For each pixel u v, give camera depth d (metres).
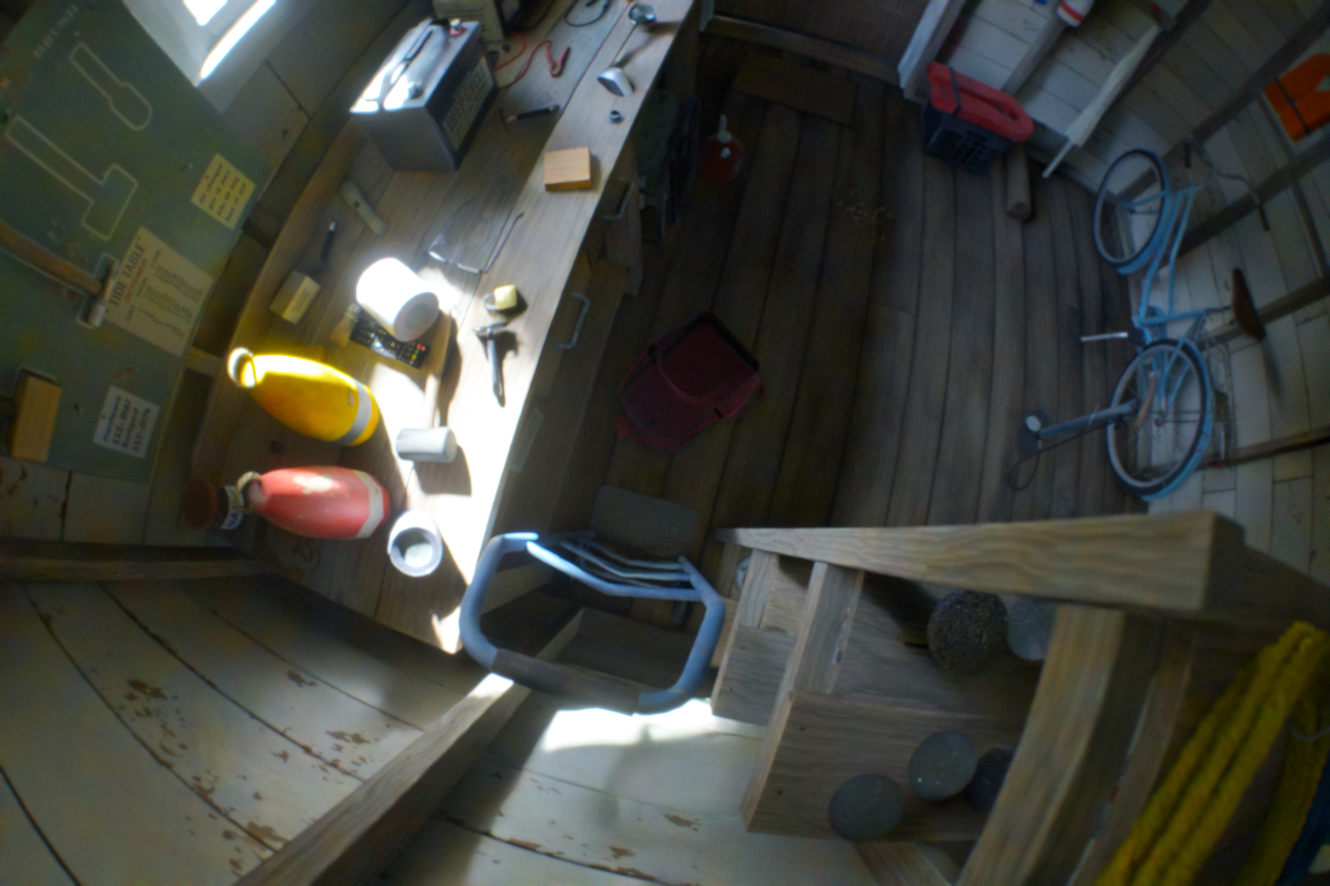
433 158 0.809
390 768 0.379
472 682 0.873
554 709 0.874
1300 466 0.767
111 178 0.332
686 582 1.432
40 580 0.319
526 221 0.835
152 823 0.183
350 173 0.860
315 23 0.629
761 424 1.681
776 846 0.539
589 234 0.858
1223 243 1.184
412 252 0.825
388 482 0.754
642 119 1.332
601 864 0.437
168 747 0.288
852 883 0.453
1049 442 1.690
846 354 1.729
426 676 0.819
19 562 0.277
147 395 0.532
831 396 1.702
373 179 0.855
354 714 0.576
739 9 1.964
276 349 0.791
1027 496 1.653
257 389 0.508
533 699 0.891
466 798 0.490
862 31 1.874
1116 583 0.142
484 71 0.798
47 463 0.335
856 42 1.957
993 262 1.820
